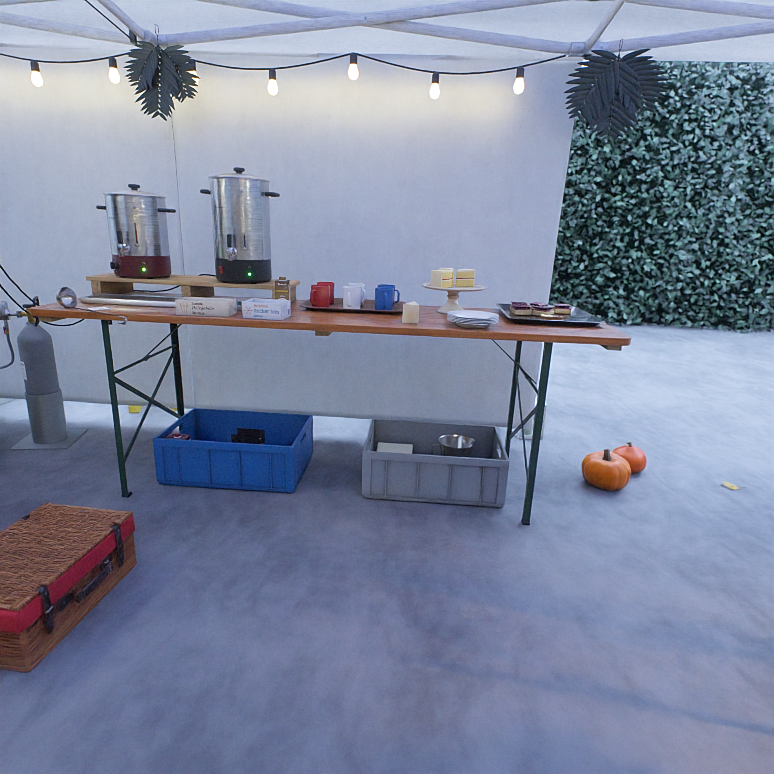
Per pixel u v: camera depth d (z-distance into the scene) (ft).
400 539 6.435
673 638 5.045
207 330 9.181
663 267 20.453
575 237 21.697
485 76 7.743
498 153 8.023
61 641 4.746
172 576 5.632
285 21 7.702
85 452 8.500
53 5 7.887
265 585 5.538
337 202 8.405
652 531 6.837
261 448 7.224
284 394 9.416
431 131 8.008
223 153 8.325
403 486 7.261
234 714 4.098
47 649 4.594
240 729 3.981
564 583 5.752
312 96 7.991
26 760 3.731
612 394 12.628
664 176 20.088
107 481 7.597
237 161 8.343
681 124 19.844
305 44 7.781
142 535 6.338
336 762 3.766
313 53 7.817
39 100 8.299
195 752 3.806
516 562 6.079
